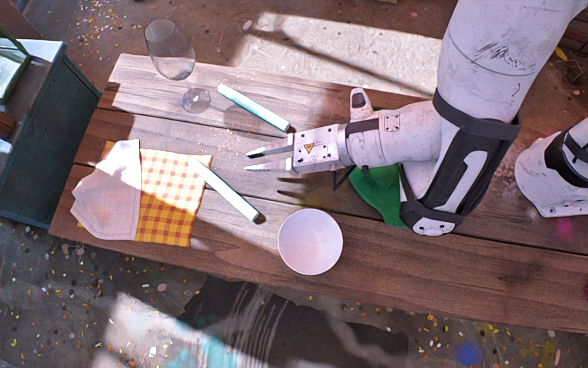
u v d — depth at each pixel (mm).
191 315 1315
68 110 763
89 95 829
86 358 1258
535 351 1252
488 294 623
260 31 1778
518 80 312
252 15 1820
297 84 779
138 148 723
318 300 1337
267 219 675
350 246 656
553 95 1652
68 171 801
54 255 1395
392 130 473
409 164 530
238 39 1765
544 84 1674
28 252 1398
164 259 650
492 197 687
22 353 1252
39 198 715
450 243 656
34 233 1427
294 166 561
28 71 660
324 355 1265
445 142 390
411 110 467
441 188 425
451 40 331
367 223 671
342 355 1265
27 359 1247
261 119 749
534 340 1268
